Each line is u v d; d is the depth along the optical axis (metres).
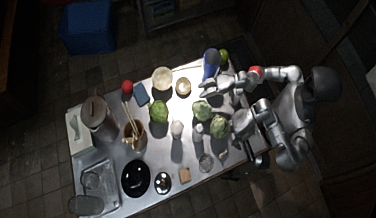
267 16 1.998
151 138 0.923
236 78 0.824
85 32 1.898
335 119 1.504
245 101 1.013
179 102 0.996
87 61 2.149
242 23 2.433
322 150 1.718
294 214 1.655
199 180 0.863
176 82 1.016
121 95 0.997
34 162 1.722
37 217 1.550
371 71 1.096
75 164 0.863
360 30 2.738
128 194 0.793
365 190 1.218
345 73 1.309
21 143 1.778
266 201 1.694
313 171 1.799
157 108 0.873
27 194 1.612
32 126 1.849
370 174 1.157
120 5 2.474
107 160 0.869
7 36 1.470
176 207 1.655
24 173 1.678
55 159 1.748
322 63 1.515
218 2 2.361
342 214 1.499
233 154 0.911
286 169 0.624
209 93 0.837
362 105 1.213
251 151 0.882
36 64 2.078
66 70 2.098
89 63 2.140
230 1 2.378
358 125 1.287
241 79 0.820
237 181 1.751
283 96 0.865
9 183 1.629
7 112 1.656
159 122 0.888
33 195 1.614
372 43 2.667
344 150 1.464
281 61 1.967
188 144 0.920
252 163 1.147
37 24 2.277
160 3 2.047
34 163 1.719
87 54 2.183
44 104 1.941
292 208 1.674
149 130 0.937
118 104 0.979
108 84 2.054
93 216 0.783
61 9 2.437
